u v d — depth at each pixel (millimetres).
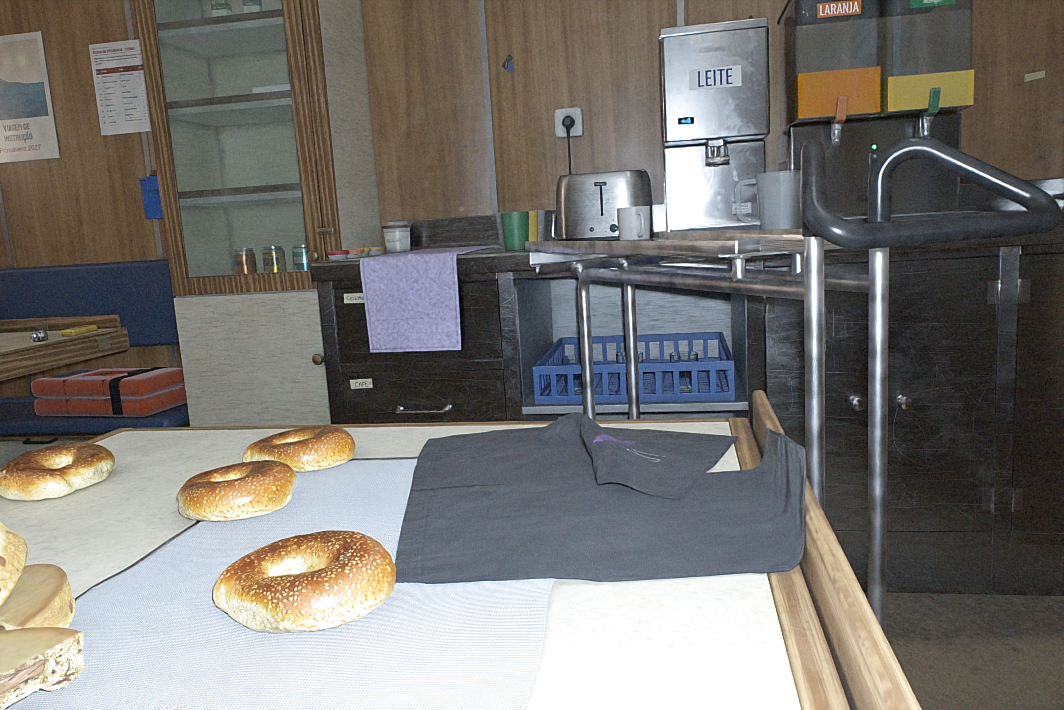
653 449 751
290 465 735
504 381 2062
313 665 412
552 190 2537
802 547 488
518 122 2521
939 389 1872
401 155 2603
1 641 397
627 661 400
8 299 2891
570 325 2590
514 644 419
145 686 401
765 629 422
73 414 2541
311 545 498
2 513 689
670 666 393
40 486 713
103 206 2817
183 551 574
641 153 2472
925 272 1835
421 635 435
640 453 733
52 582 455
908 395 1886
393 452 803
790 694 365
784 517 548
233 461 807
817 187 918
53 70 2766
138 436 938
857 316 1876
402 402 2109
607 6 2419
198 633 452
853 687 360
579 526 562
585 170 2509
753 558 504
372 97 2588
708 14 2374
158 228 2792
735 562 500
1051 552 1935
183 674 411
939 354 1859
